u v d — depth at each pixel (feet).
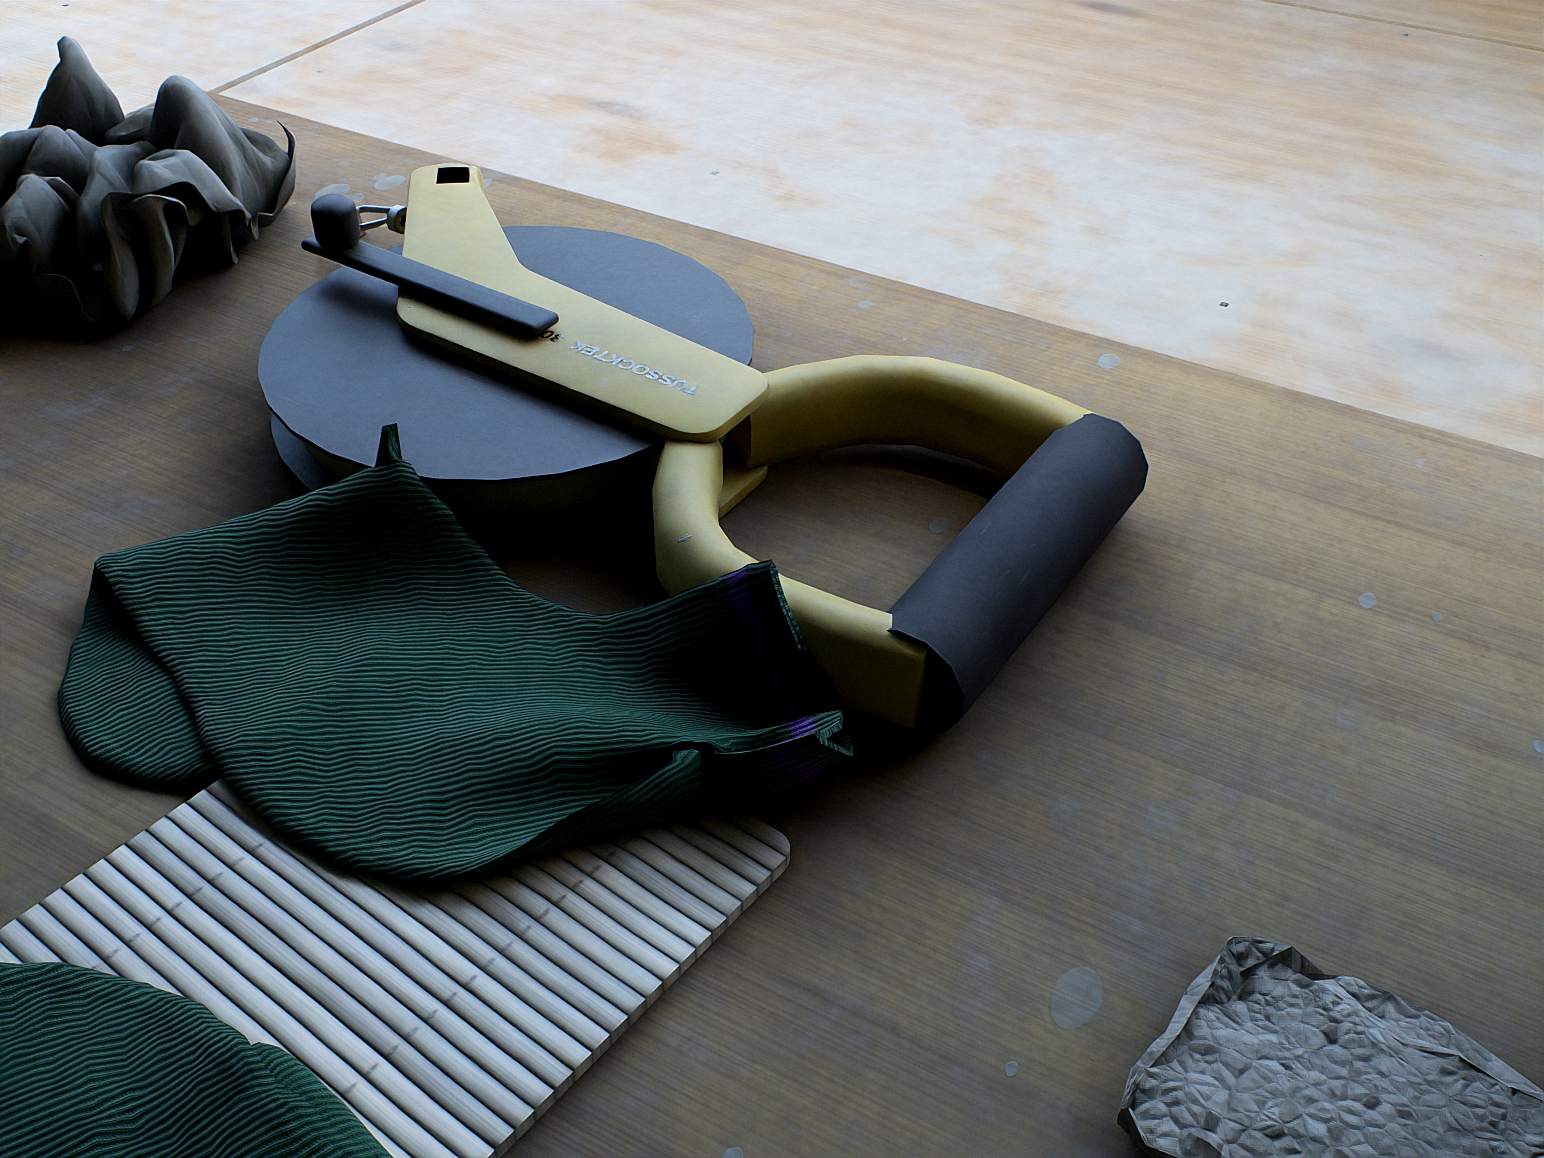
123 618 1.332
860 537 1.459
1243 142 3.868
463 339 1.521
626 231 1.951
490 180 2.064
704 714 1.240
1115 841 1.167
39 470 1.526
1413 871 1.148
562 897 1.101
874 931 1.098
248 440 1.573
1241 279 3.300
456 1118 0.964
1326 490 1.530
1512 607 1.391
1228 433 1.608
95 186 1.718
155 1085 0.950
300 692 1.235
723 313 1.609
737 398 1.443
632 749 1.163
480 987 1.040
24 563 1.411
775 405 1.478
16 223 1.672
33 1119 0.942
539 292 1.598
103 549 1.429
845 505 1.499
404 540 1.354
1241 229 3.487
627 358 1.497
